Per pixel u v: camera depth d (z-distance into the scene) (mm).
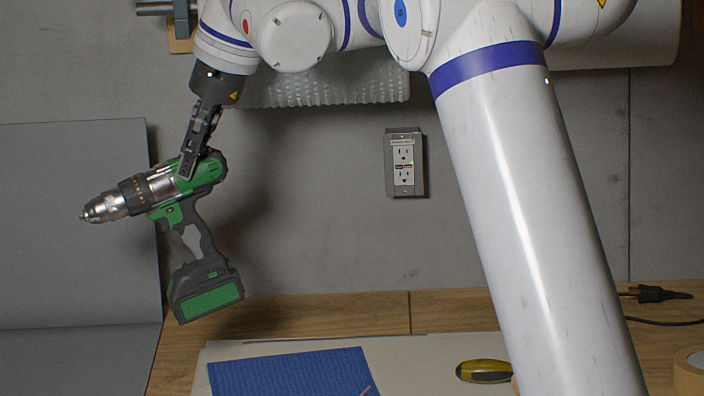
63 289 2870
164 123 2908
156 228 2967
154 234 2841
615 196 2935
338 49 2290
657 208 2940
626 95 2879
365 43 2298
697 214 2942
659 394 2538
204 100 2395
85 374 2698
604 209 2942
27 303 2878
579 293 1620
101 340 2826
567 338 1609
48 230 2838
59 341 2832
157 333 2842
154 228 2837
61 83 2890
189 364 2728
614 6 1748
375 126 2904
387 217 2953
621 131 2899
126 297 2875
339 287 2995
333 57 2526
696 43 2850
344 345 2691
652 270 2975
